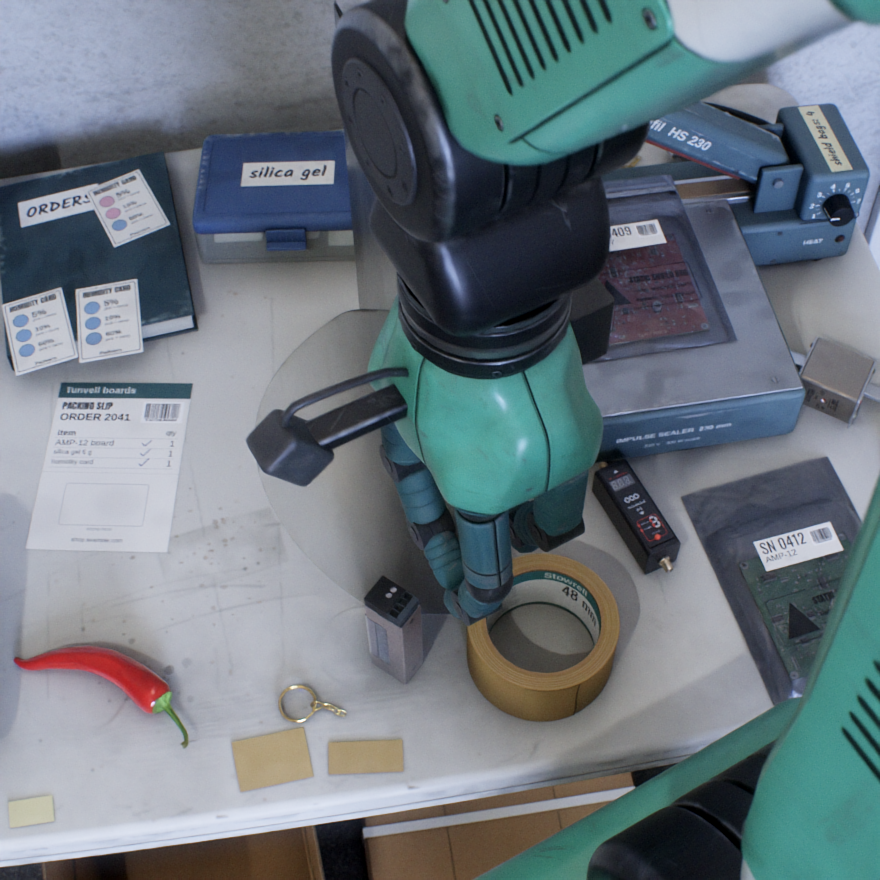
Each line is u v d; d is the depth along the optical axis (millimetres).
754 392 950
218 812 850
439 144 354
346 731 879
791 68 1262
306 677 901
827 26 232
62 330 1043
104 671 887
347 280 1094
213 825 853
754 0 211
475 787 871
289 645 914
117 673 883
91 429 1016
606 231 426
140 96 1167
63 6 1074
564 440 476
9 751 872
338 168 1095
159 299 1059
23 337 1040
